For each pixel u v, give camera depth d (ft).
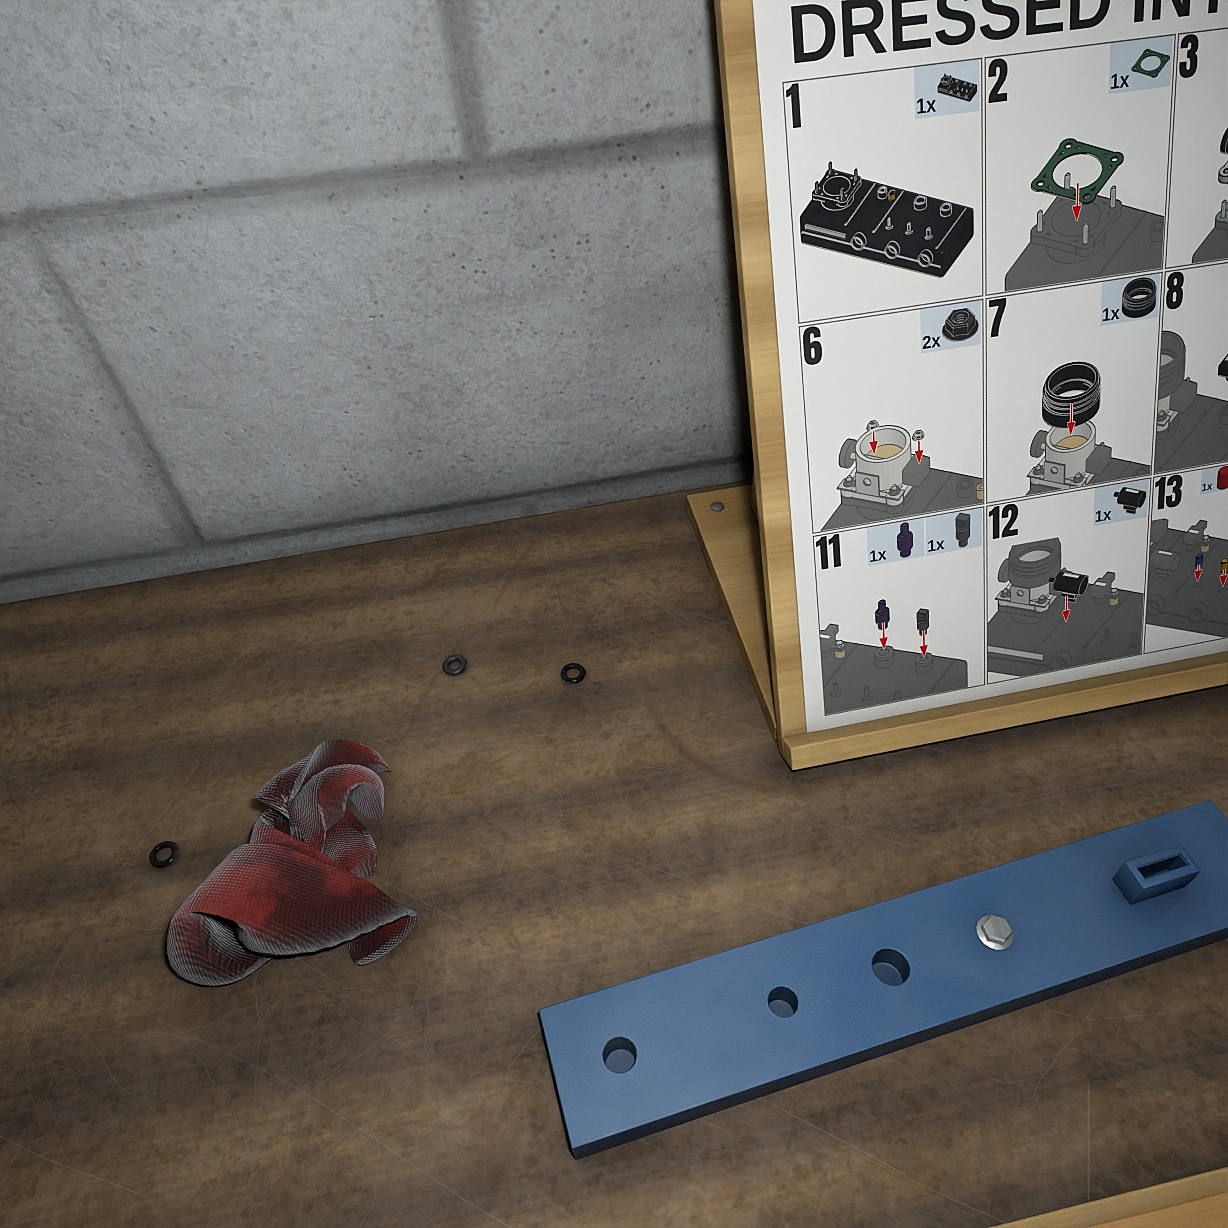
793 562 1.343
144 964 1.291
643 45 1.344
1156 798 1.394
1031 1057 1.165
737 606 1.628
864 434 1.298
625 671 1.593
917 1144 1.108
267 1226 1.080
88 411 1.593
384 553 1.809
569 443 1.843
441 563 1.784
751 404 1.276
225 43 1.241
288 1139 1.139
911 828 1.378
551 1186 1.095
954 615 1.407
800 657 1.392
